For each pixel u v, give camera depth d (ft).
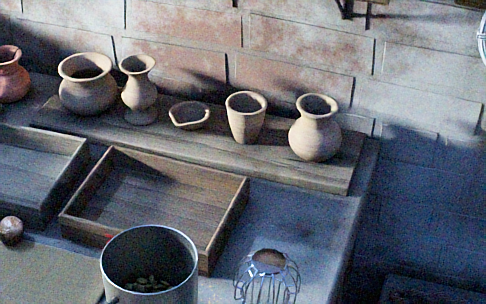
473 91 4.898
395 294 5.664
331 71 5.132
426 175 5.350
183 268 3.921
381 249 5.835
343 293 5.648
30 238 4.455
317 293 4.192
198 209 4.630
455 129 5.078
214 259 4.289
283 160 4.929
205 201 4.684
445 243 5.637
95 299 4.102
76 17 5.482
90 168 4.939
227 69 5.363
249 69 5.303
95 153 5.053
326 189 4.791
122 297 3.554
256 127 4.946
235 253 4.408
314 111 4.908
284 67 5.212
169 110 5.122
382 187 5.516
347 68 5.076
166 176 4.828
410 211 5.556
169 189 4.759
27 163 4.916
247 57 5.254
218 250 4.329
